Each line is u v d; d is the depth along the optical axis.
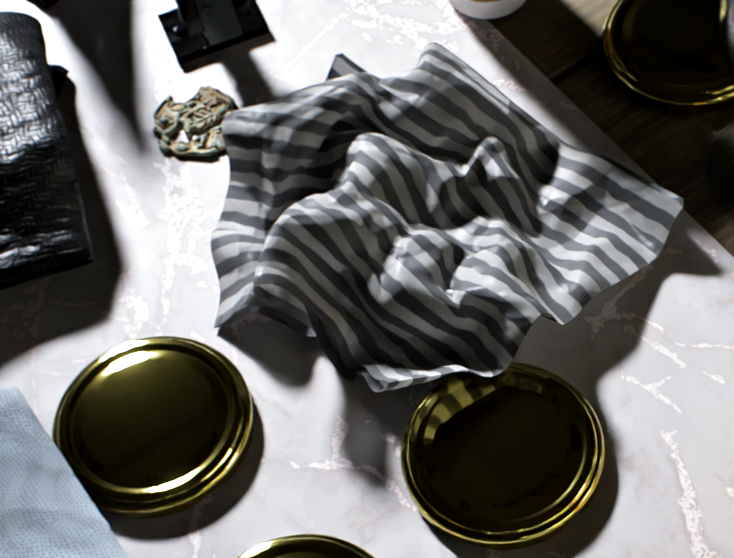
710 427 0.648
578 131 0.727
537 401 0.644
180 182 0.721
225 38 0.726
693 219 0.700
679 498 0.633
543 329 0.675
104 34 0.767
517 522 0.618
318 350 0.673
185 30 0.731
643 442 0.646
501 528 0.617
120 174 0.724
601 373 0.663
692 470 0.639
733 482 0.635
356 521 0.633
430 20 0.764
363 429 0.653
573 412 0.642
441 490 0.627
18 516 0.617
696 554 0.620
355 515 0.634
